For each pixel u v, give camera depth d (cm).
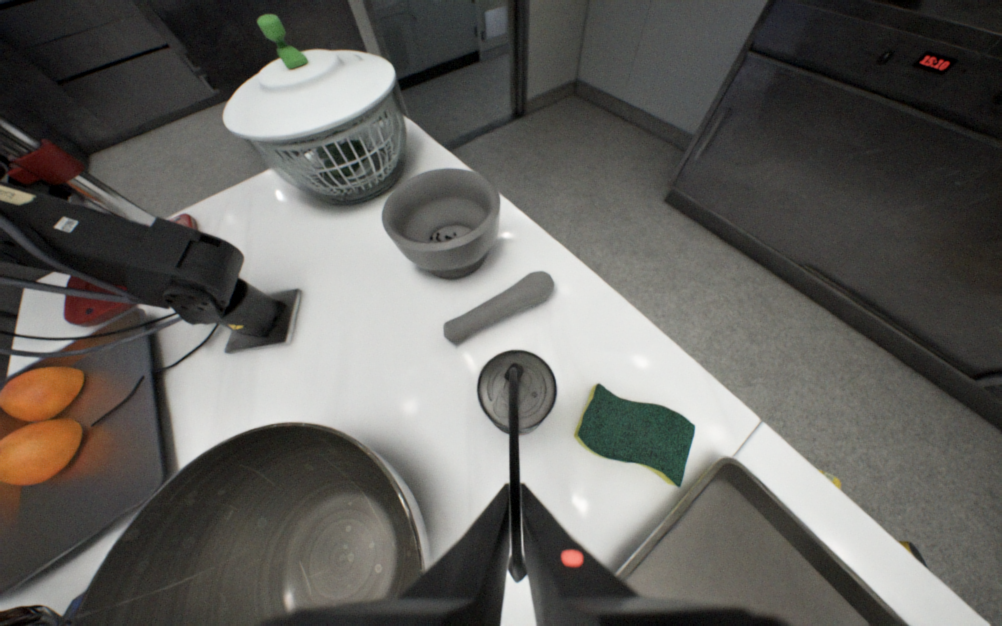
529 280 33.8
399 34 211.7
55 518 26.9
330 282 40.0
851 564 22.8
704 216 148.9
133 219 37.5
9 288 122.1
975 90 65.7
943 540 84.2
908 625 19.3
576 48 197.7
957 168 76.2
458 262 32.7
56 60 185.9
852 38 76.6
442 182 36.9
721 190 131.8
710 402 30.0
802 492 25.6
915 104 75.2
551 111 215.9
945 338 97.7
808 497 25.4
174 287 24.4
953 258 86.1
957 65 65.8
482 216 38.0
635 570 23.5
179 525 20.1
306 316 37.5
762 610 21.8
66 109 203.0
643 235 151.4
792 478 26.2
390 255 41.9
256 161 204.6
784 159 106.1
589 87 213.4
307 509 26.5
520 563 10.1
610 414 27.6
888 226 94.6
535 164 184.4
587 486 26.9
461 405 31.1
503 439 29.3
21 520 26.8
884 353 114.7
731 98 108.3
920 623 20.7
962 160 74.7
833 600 21.7
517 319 35.8
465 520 26.0
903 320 105.0
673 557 23.8
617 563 23.9
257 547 23.8
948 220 82.8
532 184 174.9
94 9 181.9
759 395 109.5
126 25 194.8
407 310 37.2
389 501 25.8
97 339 36.0
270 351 35.3
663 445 26.0
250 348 34.6
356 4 115.3
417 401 31.5
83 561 25.2
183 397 32.8
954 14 64.7
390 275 40.1
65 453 28.9
